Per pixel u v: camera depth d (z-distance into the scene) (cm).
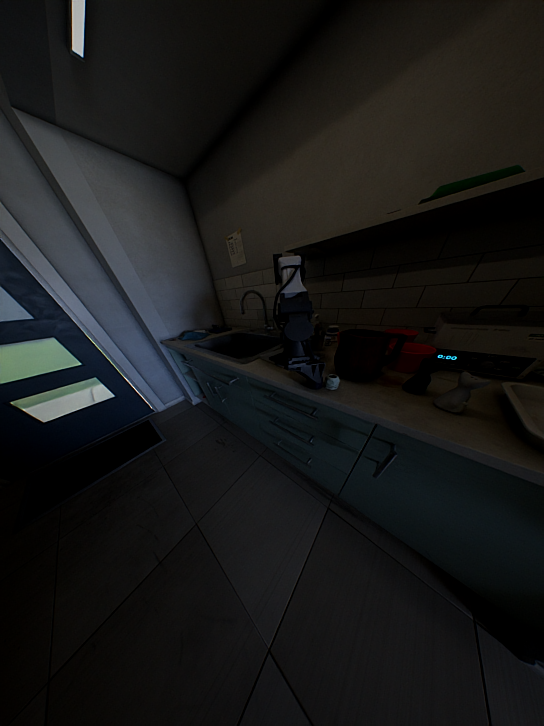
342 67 45.1
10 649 48.8
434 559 50.3
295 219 71.8
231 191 82.8
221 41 45.8
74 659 46.6
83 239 87.9
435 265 53.4
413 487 39.3
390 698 39.3
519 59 32.6
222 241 103.5
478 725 36.3
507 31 32.0
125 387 126.8
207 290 129.7
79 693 42.4
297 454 73.7
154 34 43.7
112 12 39.9
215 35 44.7
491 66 34.4
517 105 34.8
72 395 107.0
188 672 43.8
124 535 71.2
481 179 35.7
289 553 62.5
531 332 34.2
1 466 93.3
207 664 44.6
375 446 39.9
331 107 49.9
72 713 40.4
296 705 39.3
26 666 46.2
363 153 50.8
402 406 34.5
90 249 90.8
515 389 33.2
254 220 83.4
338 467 56.8
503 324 35.8
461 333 40.7
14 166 68.6
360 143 50.1
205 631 49.1
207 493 84.1
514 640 44.3
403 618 48.6
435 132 41.9
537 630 39.2
